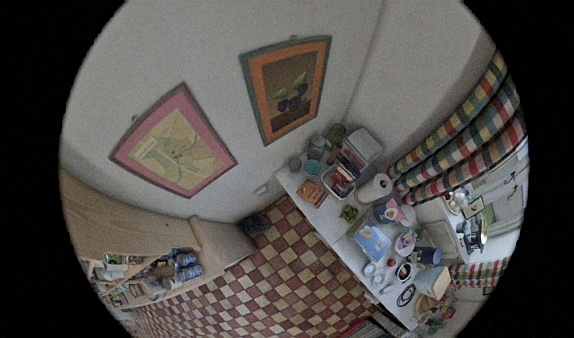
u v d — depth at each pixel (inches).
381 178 27.23
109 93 3.19
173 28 4.29
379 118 28.63
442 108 14.18
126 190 9.58
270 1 6.67
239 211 44.03
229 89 12.60
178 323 27.73
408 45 12.67
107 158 5.65
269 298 45.75
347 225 32.33
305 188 34.86
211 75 10.06
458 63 6.82
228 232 40.50
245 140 20.77
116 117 5.01
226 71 10.75
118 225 6.92
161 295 14.75
